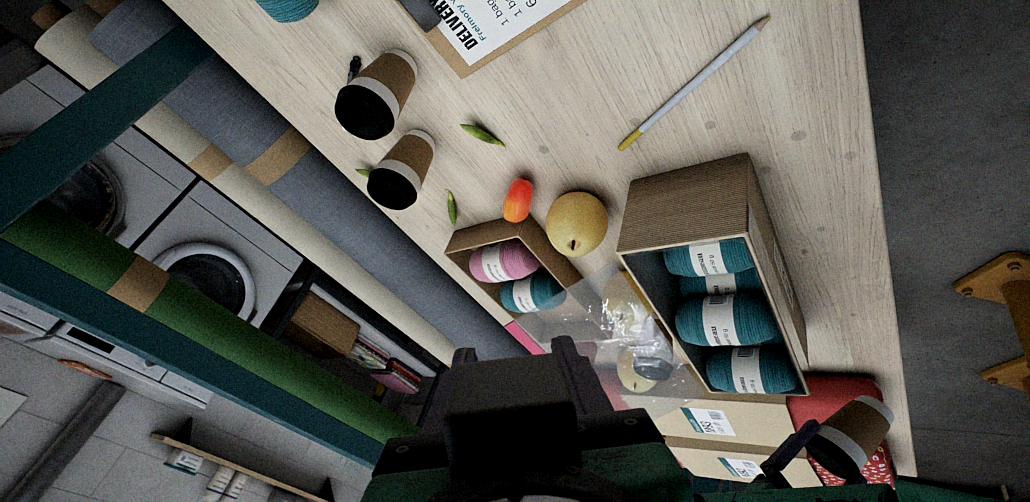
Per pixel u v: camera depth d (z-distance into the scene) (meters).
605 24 0.454
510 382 0.123
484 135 0.595
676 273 0.620
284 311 2.573
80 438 2.064
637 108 0.517
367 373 3.400
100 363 1.788
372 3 0.507
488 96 0.562
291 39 0.577
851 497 0.408
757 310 0.565
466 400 0.116
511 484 0.093
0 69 2.109
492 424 0.108
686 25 0.433
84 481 2.138
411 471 0.126
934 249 1.646
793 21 0.406
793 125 0.481
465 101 0.578
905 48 1.188
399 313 1.265
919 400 2.412
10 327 1.680
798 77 0.442
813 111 0.463
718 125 0.505
